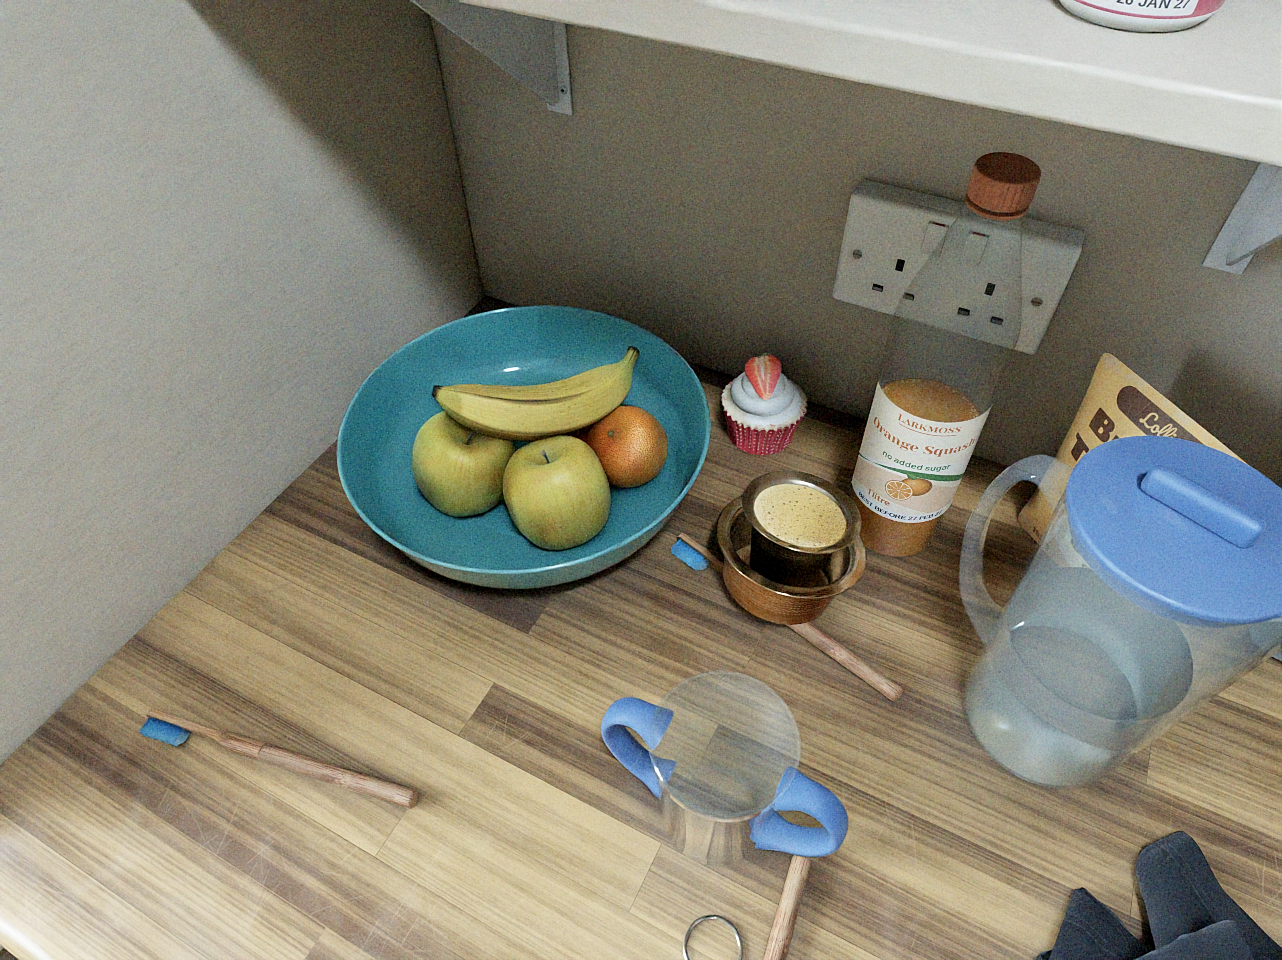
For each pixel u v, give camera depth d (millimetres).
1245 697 545
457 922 462
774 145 584
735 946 453
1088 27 293
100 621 557
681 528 640
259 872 480
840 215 597
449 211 741
